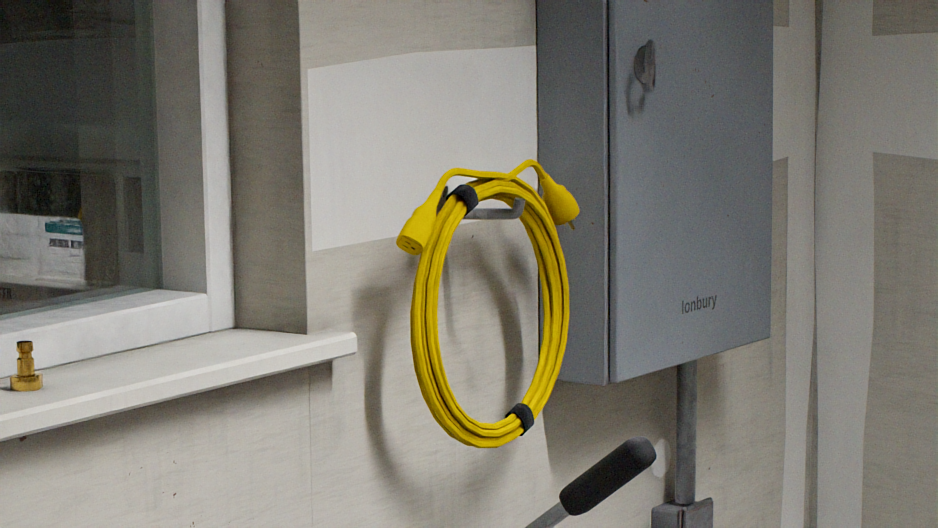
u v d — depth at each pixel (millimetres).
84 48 6507
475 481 2661
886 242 3116
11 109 6081
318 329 2416
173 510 2291
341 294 2436
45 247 5998
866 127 3100
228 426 2333
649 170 2648
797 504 3253
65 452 2170
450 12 2507
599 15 2566
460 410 2490
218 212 2421
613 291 2635
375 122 2437
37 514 2155
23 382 2159
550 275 2587
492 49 2572
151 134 2437
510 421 2568
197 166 2403
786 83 3073
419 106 2489
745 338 2864
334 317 2432
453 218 2433
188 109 2395
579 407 2800
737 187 2801
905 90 3050
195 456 2303
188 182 2416
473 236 2593
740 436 3104
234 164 2424
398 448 2545
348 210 2425
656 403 2931
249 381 2347
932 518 3153
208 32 2371
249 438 2360
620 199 2610
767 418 3154
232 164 2426
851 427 3210
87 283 5898
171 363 2274
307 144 2362
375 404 2504
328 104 2377
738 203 2808
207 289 2429
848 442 3218
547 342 2608
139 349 2363
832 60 3113
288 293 2411
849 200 3140
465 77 2542
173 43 2390
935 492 3143
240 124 2407
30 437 2134
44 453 2150
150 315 2367
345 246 2430
